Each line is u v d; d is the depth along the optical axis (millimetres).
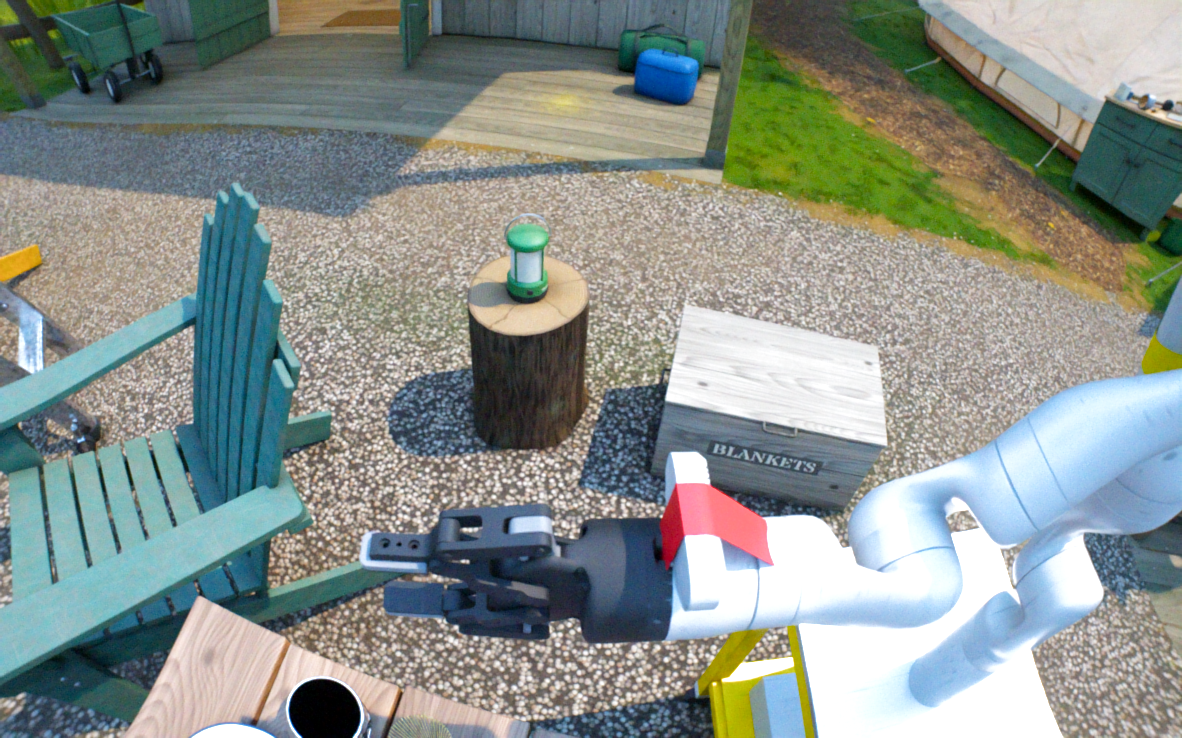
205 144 3066
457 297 2265
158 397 1831
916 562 354
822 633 784
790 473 1671
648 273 2431
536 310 1607
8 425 1038
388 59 3910
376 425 1850
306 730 549
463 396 1953
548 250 2488
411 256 2413
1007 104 4534
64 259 2315
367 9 4868
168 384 1874
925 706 695
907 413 2023
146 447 1329
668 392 1594
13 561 968
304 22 4675
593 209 2711
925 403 2061
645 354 2132
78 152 3081
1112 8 3841
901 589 342
